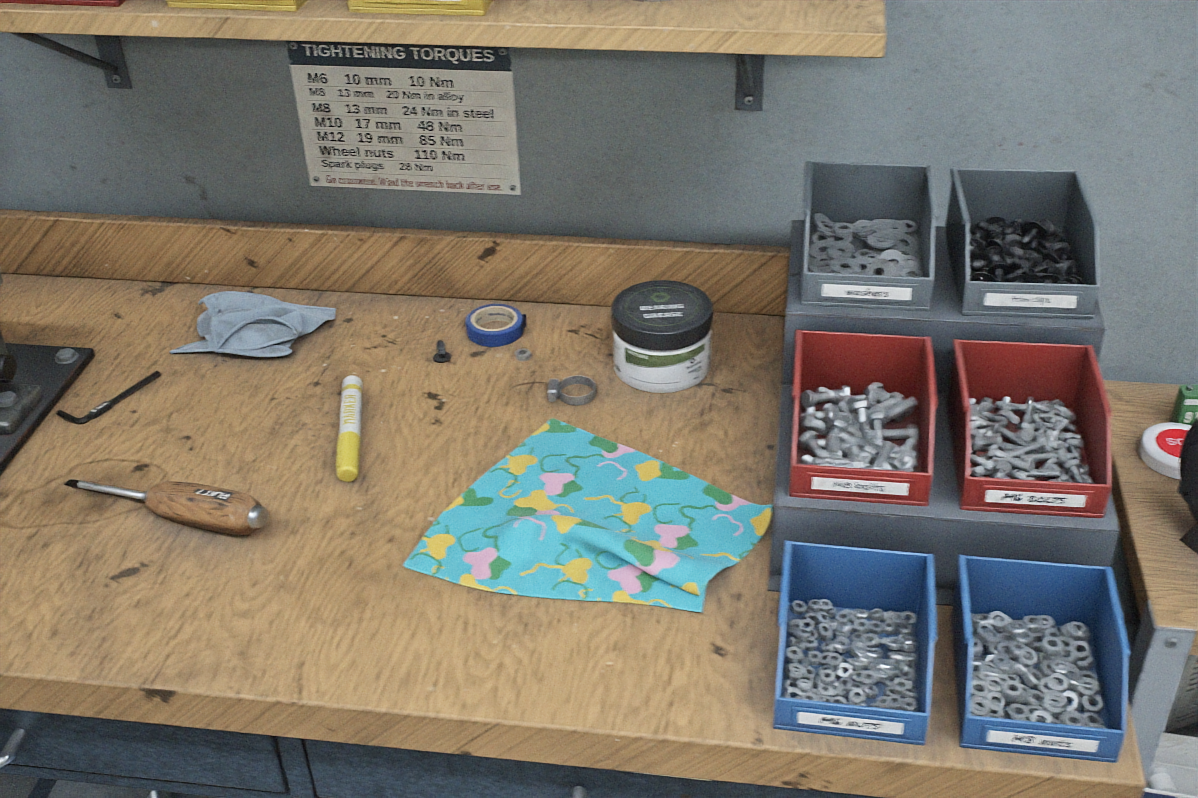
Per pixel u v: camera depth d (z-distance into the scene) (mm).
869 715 867
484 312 1297
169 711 948
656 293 1215
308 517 1078
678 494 1085
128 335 1303
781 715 882
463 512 1074
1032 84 1159
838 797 944
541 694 921
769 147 1229
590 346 1266
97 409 1195
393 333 1293
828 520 969
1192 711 1347
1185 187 1194
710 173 1253
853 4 939
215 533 1065
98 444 1163
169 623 986
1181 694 1321
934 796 883
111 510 1091
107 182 1355
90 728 1023
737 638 958
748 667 936
